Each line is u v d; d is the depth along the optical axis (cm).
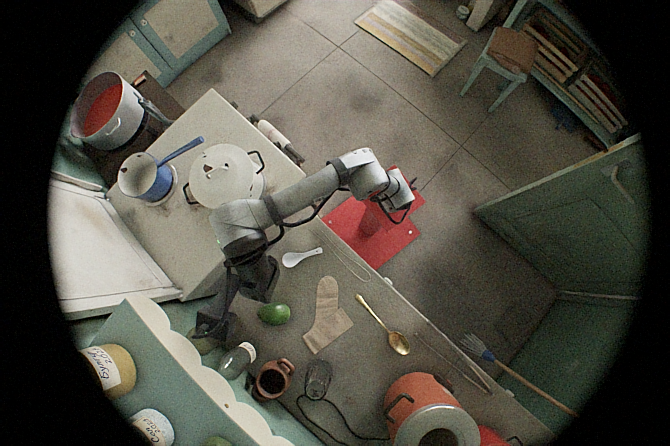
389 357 81.3
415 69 188.4
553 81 169.2
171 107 105.1
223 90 183.4
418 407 59.3
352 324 82.6
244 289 54.7
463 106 184.0
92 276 52.6
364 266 85.8
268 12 189.2
